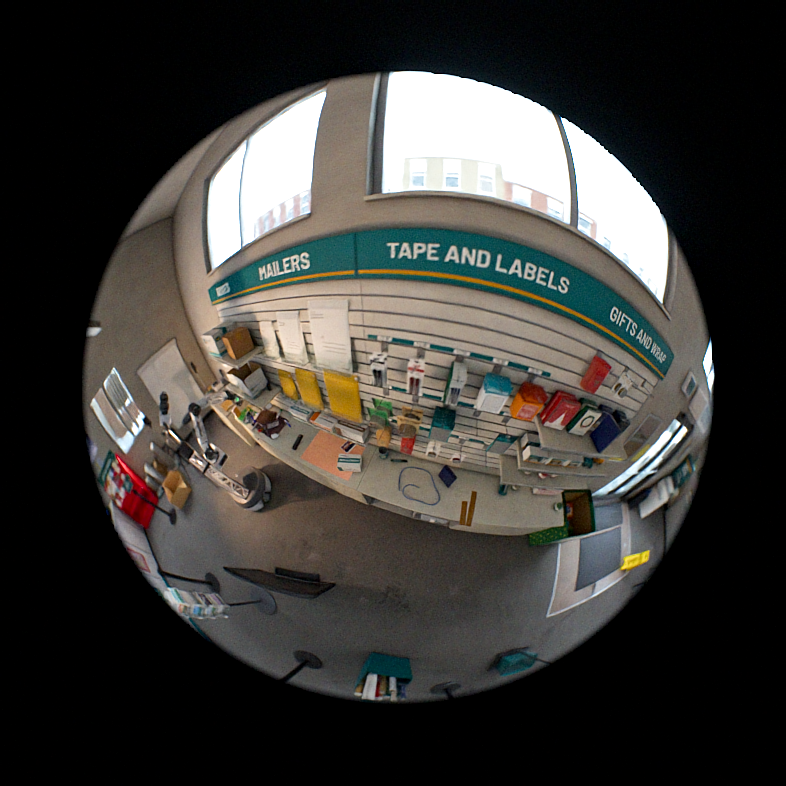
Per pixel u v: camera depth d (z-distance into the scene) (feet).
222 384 6.804
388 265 1.839
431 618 2.374
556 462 2.396
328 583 3.132
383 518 5.529
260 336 3.666
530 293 1.481
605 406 1.765
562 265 1.096
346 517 5.454
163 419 1.988
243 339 3.380
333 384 3.655
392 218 1.538
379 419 3.158
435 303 2.078
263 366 4.532
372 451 4.880
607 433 1.584
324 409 4.710
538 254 1.165
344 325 2.620
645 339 0.755
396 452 4.879
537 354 1.966
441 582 3.539
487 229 1.316
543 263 1.200
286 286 2.518
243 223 1.924
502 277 1.509
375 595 3.177
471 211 1.232
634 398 1.340
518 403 2.208
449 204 1.251
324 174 1.133
